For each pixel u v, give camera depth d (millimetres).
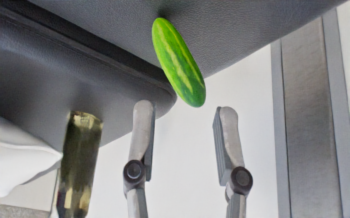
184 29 213
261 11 192
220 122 174
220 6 191
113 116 327
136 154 158
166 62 197
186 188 441
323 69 304
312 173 290
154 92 292
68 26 247
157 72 296
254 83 379
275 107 343
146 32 221
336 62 296
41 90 285
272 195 324
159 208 485
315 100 304
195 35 218
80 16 213
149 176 163
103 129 367
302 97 316
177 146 482
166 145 508
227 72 424
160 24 197
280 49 355
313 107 304
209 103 441
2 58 240
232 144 166
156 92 293
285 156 319
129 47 240
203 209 404
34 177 690
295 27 204
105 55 260
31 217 898
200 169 426
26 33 227
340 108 283
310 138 299
